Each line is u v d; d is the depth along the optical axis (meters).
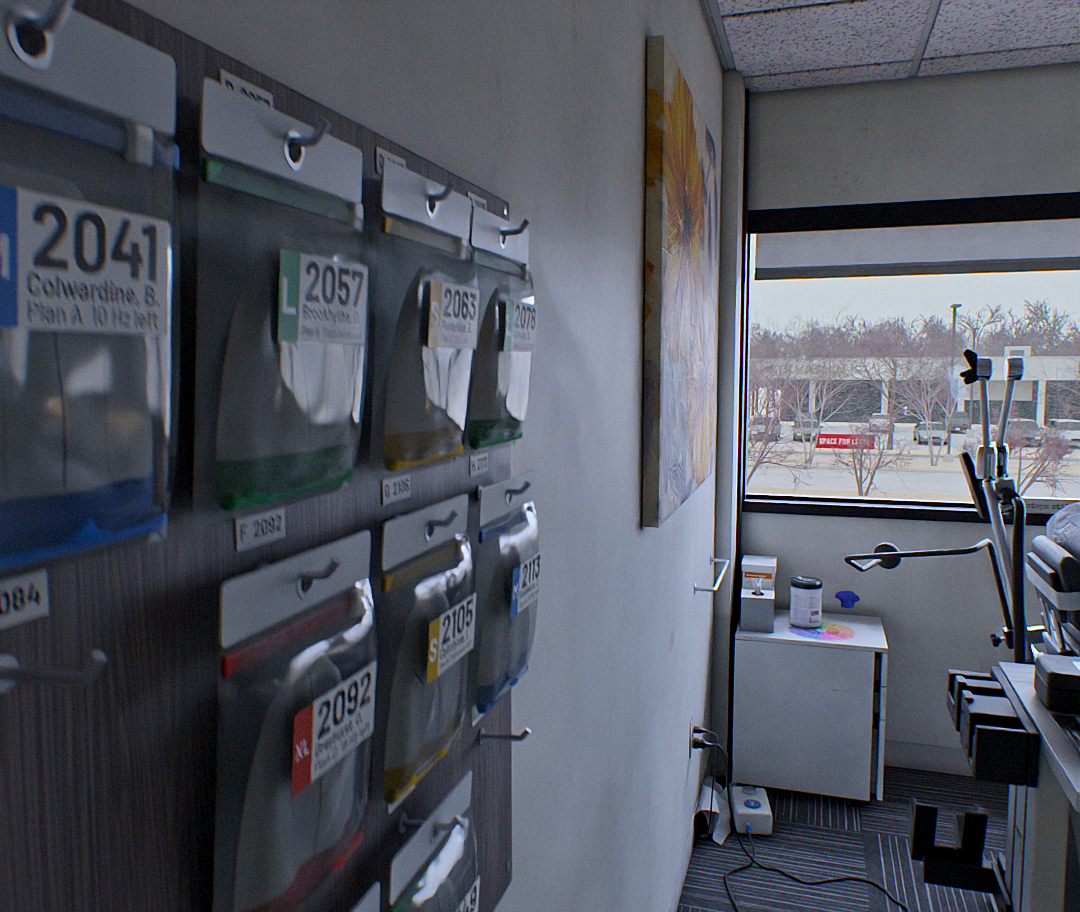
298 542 0.610
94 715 0.440
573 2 1.294
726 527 3.338
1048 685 1.266
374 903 0.656
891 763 3.516
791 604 3.347
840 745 3.157
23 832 0.402
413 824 0.770
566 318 1.304
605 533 1.588
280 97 0.575
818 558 3.536
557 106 1.231
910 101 3.269
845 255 3.443
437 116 0.851
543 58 1.164
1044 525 3.264
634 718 1.901
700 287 2.425
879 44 2.911
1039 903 1.217
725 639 3.378
